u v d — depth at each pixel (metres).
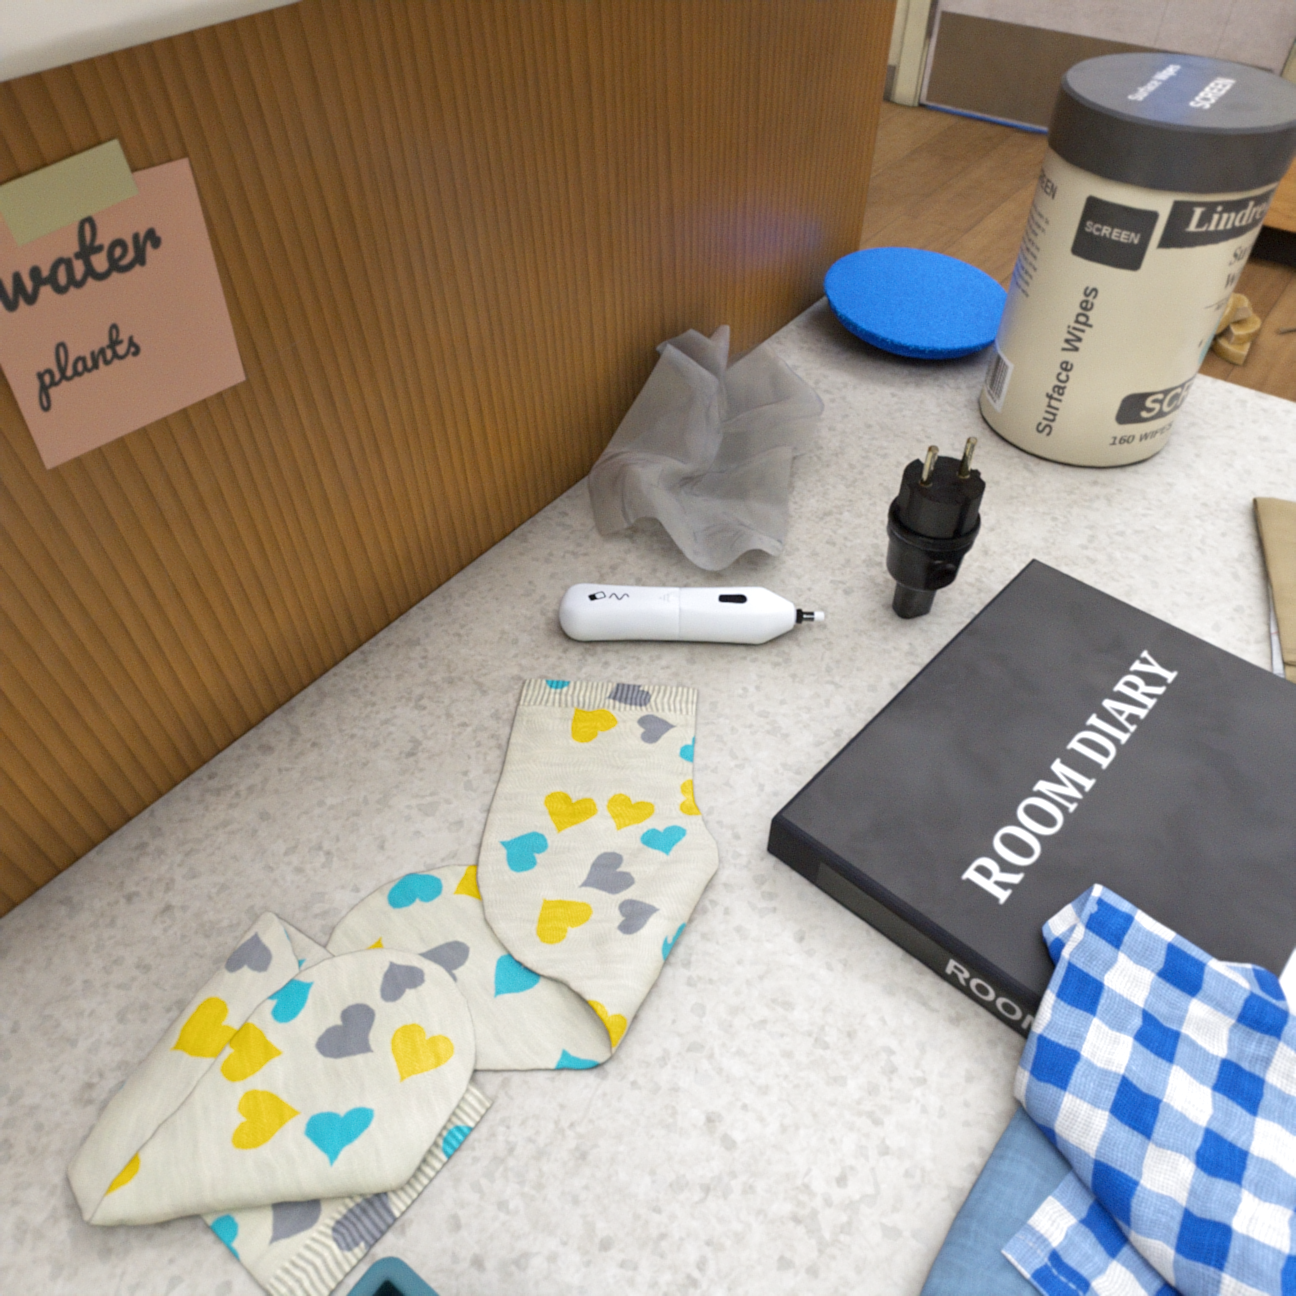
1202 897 0.365
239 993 0.350
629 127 0.482
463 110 0.398
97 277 0.310
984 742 0.415
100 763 0.391
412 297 0.418
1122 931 0.337
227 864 0.400
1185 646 0.454
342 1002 0.354
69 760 0.379
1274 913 0.361
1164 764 0.408
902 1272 0.302
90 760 0.387
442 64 0.380
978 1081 0.341
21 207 0.285
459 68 0.387
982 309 0.677
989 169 2.873
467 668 0.475
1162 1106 0.304
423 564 0.498
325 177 0.361
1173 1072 0.312
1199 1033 0.321
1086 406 0.559
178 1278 0.301
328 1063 0.339
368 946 0.373
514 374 0.492
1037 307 0.548
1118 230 0.496
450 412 0.466
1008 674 0.442
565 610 0.476
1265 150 0.462
